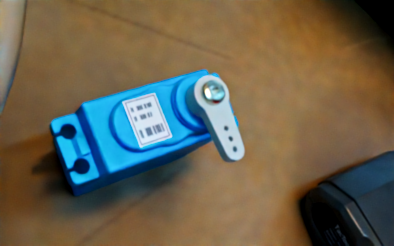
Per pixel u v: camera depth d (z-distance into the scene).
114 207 0.183
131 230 0.183
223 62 0.218
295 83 0.232
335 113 0.237
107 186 0.184
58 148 0.150
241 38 0.225
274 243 0.207
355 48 0.253
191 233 0.193
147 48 0.204
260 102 0.221
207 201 0.199
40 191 0.173
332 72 0.243
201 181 0.200
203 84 0.150
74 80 0.188
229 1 0.227
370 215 0.196
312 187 0.221
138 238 0.184
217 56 0.217
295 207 0.215
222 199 0.202
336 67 0.245
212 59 0.216
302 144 0.225
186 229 0.192
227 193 0.203
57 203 0.175
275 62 0.230
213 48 0.218
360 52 0.254
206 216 0.197
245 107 0.217
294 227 0.212
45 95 0.182
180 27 0.213
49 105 0.182
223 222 0.199
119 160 0.148
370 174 0.210
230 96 0.215
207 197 0.199
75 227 0.175
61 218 0.174
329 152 0.230
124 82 0.196
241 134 0.213
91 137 0.149
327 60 0.243
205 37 0.217
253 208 0.206
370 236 0.193
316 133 0.229
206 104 0.150
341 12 0.255
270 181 0.213
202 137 0.161
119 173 0.158
